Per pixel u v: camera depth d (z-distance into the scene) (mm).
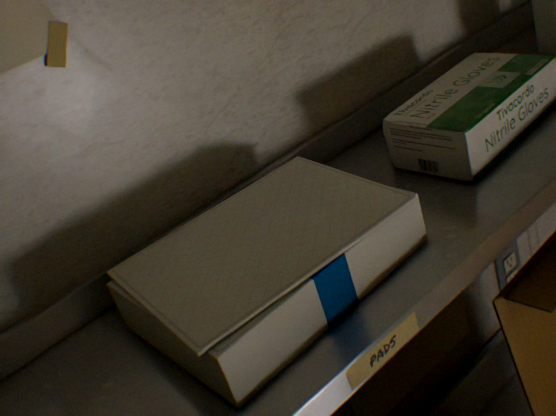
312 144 875
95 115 696
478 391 1213
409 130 784
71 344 687
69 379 637
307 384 549
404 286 626
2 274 661
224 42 782
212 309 573
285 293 569
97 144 702
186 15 745
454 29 1043
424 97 838
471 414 1211
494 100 776
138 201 743
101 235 721
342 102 916
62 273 700
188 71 757
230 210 723
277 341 562
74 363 657
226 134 804
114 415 577
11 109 642
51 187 678
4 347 659
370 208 650
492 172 764
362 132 930
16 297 673
